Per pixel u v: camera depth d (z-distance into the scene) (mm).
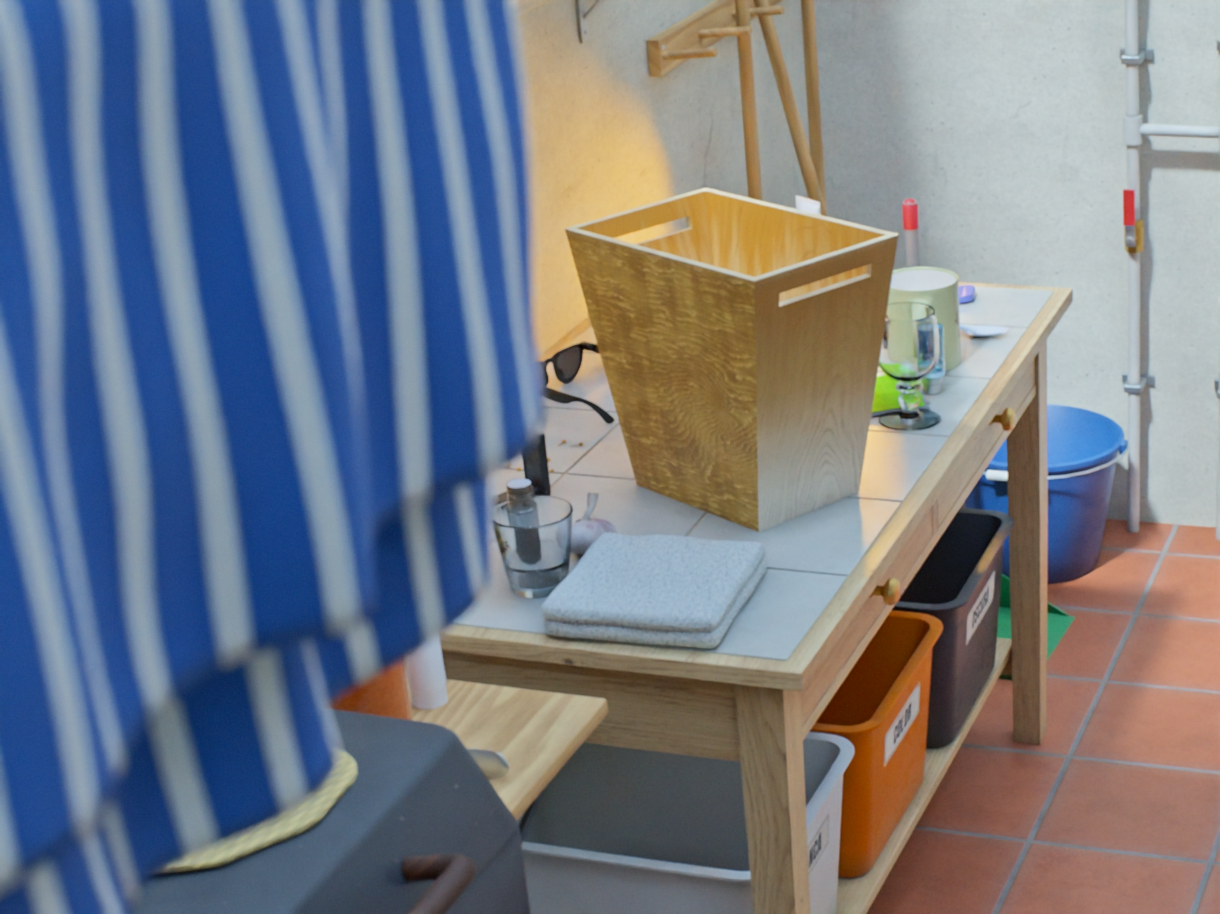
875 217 4186
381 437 766
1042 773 3442
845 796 2861
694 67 3618
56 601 578
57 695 580
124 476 625
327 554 690
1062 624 3886
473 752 2102
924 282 3035
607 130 3329
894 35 4028
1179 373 4099
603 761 2910
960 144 4069
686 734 2392
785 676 2272
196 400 649
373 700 2135
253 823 738
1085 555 4025
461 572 868
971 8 3957
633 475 2751
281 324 664
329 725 771
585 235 2591
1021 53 3959
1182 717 3563
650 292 2542
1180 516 4214
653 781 2894
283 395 669
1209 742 3485
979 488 3982
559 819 2968
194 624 670
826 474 2606
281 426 671
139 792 709
